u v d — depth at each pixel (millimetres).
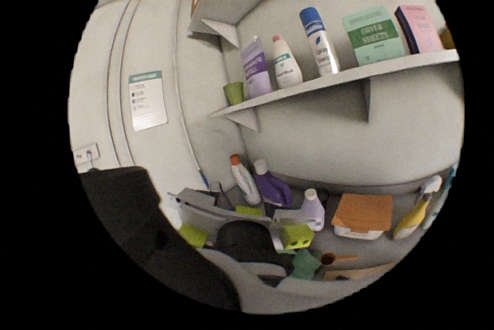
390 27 115
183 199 83
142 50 373
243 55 480
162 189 383
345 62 328
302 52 425
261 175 426
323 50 235
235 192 642
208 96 698
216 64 762
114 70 237
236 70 726
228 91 557
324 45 232
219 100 754
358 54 193
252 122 657
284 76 316
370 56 174
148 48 403
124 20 206
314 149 476
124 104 303
